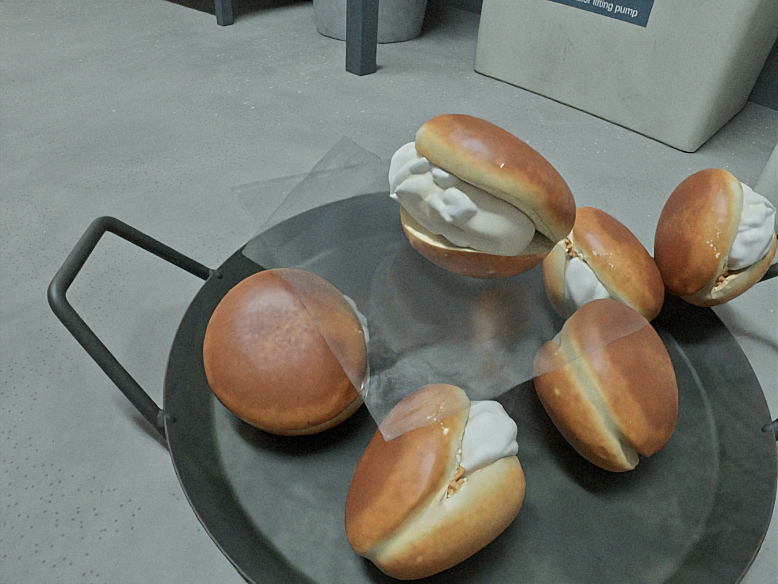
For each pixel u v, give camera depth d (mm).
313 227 459
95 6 1120
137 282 428
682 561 280
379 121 678
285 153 601
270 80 773
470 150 238
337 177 566
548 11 709
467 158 238
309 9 1117
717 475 321
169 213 503
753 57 686
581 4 672
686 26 600
